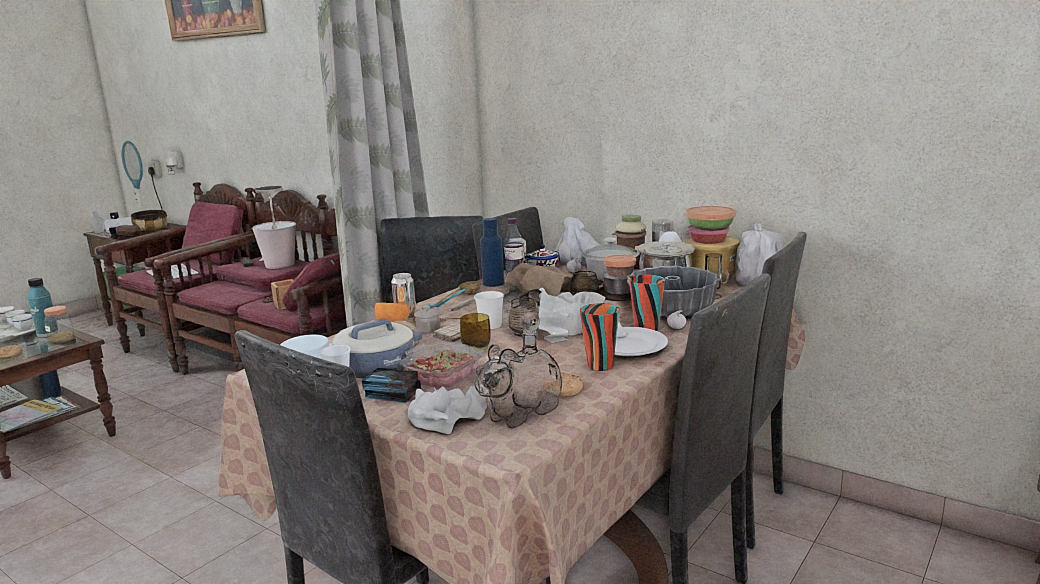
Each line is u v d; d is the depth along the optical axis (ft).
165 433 10.539
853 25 7.071
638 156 8.779
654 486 5.980
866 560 7.262
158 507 8.701
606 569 7.295
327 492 5.165
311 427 4.970
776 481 8.382
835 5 7.118
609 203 9.181
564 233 9.079
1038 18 6.232
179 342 12.415
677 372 6.010
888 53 6.957
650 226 8.924
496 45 9.578
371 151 9.517
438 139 10.112
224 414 6.075
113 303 13.470
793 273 7.301
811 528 7.791
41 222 15.413
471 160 10.054
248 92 12.948
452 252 9.169
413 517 4.998
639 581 7.022
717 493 6.285
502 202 10.191
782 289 7.006
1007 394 7.100
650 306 6.417
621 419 5.314
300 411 4.977
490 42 9.622
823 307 7.935
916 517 7.889
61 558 7.833
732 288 7.746
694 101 8.197
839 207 7.574
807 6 7.267
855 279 7.663
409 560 5.246
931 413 7.558
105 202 16.377
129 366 13.116
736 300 5.568
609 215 9.226
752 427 7.141
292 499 5.576
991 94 6.563
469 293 7.869
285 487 5.591
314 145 12.256
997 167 6.676
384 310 6.809
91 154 16.003
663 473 6.079
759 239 7.601
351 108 9.004
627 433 5.427
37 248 15.423
